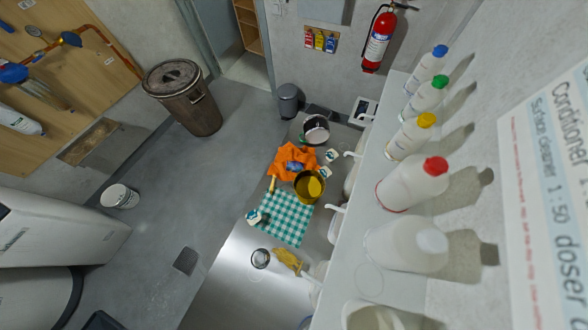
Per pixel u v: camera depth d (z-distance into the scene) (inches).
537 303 8.81
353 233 18.61
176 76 70.54
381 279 16.74
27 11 46.40
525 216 10.69
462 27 29.27
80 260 57.45
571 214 8.80
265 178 41.79
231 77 110.99
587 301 7.39
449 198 17.77
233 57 113.76
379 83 69.47
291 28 66.12
